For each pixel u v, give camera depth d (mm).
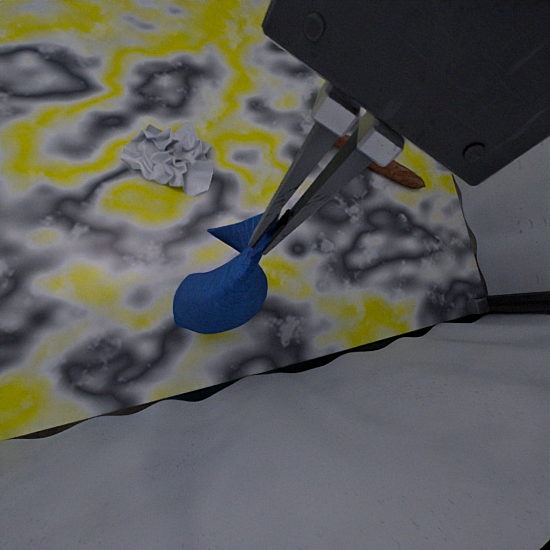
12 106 613
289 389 524
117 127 660
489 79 81
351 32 80
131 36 700
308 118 784
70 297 588
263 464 294
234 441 369
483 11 70
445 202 854
